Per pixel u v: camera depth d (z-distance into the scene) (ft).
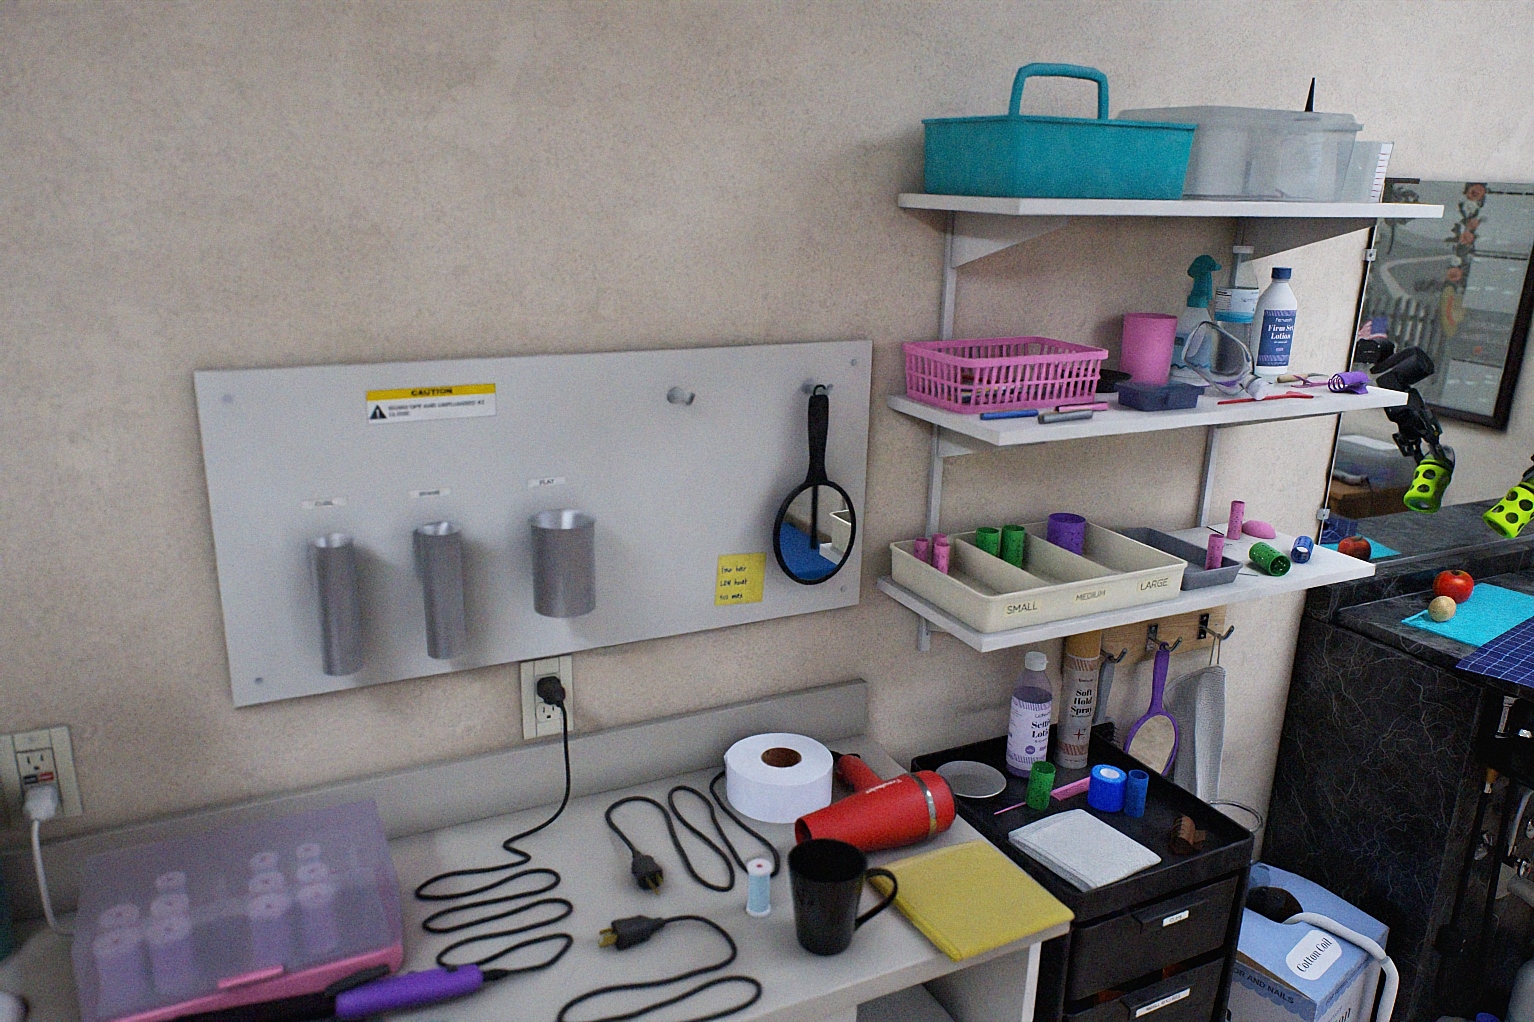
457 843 4.764
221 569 4.196
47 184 3.690
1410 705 6.586
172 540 4.144
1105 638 6.380
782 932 4.254
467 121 4.209
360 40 3.981
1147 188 4.739
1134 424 4.887
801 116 4.792
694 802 5.117
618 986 3.928
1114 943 4.944
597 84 4.382
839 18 4.750
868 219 5.065
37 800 4.058
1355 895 7.054
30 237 3.708
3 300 3.721
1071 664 5.833
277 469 4.190
